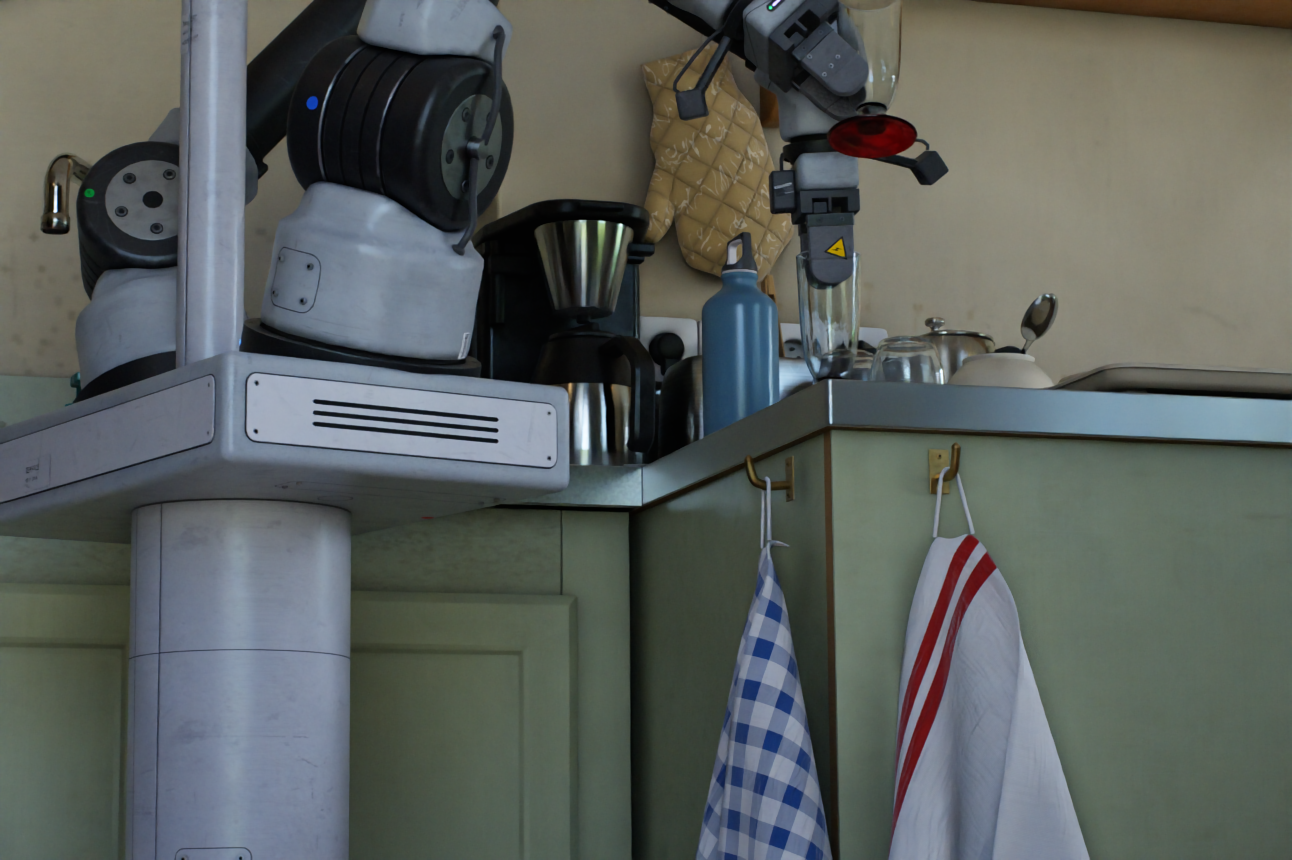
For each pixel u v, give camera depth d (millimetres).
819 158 2517
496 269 3252
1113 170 3656
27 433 2265
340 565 2214
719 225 3419
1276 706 2474
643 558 2892
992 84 3624
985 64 3625
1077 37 3669
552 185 3433
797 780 2321
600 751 2859
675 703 2773
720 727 2641
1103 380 2496
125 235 2396
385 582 2822
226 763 2134
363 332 2072
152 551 2183
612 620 2883
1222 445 2497
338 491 2131
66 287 3387
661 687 2818
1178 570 2466
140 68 3452
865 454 2398
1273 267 3702
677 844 2751
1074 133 3647
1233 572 2481
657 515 2852
